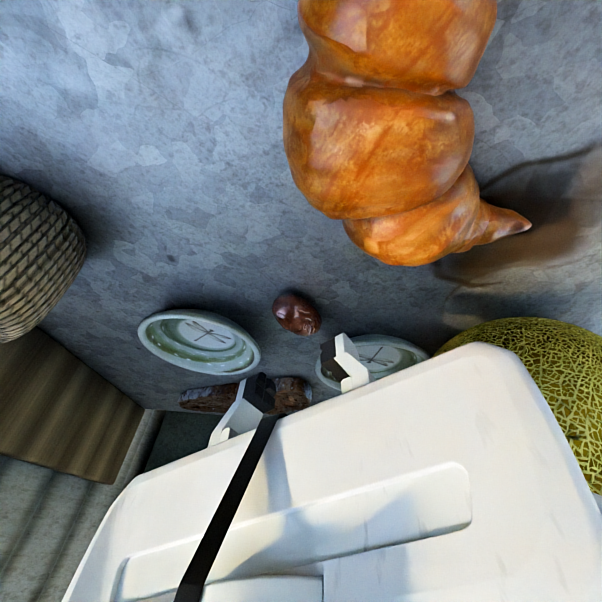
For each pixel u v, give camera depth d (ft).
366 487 0.321
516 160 0.454
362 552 0.281
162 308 0.842
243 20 0.359
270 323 0.852
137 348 1.044
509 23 0.341
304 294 0.740
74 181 0.551
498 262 0.609
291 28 0.361
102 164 0.520
